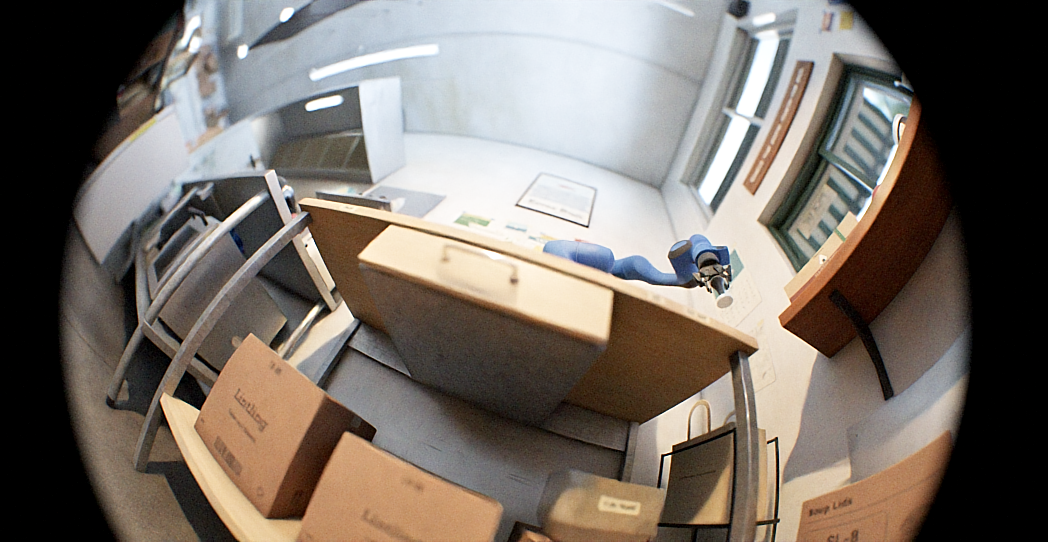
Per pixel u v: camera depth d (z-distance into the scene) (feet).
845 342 0.984
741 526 0.728
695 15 2.742
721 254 2.202
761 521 0.922
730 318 3.056
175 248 1.419
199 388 2.011
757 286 2.563
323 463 1.251
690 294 4.543
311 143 6.512
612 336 1.788
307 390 1.198
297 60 5.825
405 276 1.393
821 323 1.051
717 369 1.646
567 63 5.696
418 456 2.439
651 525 1.119
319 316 3.277
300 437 1.025
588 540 1.095
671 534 2.039
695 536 1.664
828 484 0.704
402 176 6.171
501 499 2.284
